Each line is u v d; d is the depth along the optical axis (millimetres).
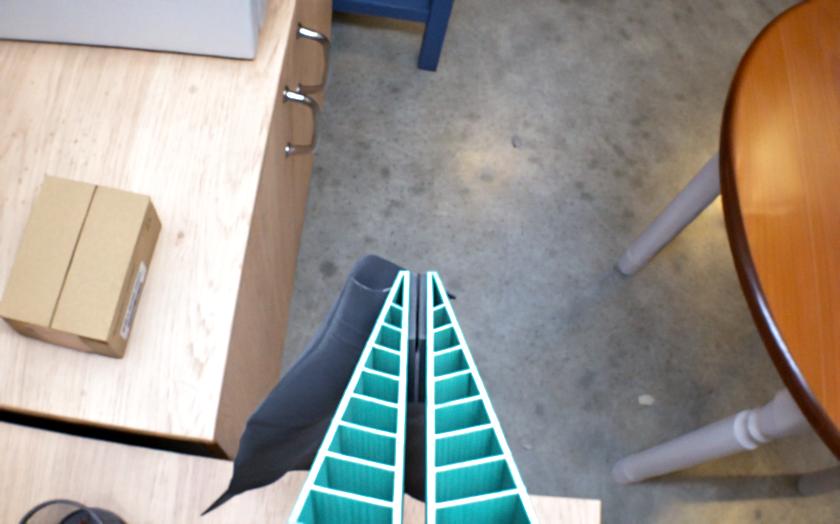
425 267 1543
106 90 729
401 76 1713
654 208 1657
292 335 1459
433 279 220
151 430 613
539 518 661
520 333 1512
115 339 601
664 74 1808
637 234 1627
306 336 1461
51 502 528
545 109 1723
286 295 1294
